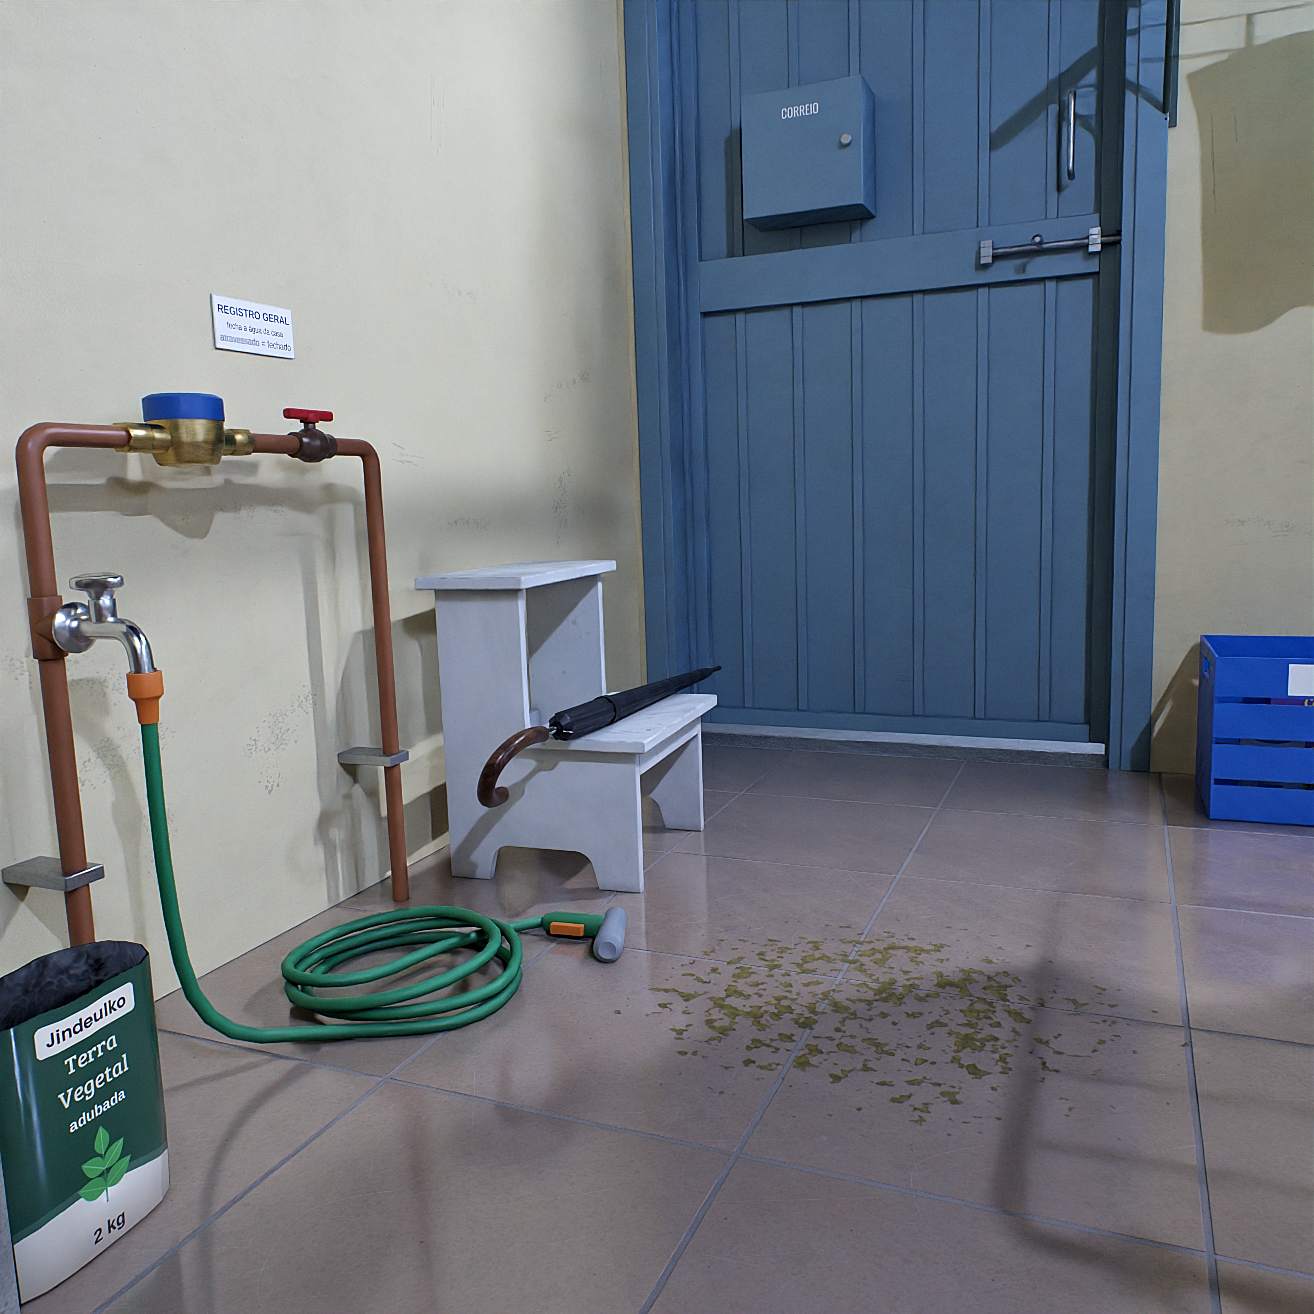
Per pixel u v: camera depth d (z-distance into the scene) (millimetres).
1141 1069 1158
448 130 1948
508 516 2167
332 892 1709
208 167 1446
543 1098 1140
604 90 2512
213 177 1455
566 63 2343
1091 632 2479
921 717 2633
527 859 1903
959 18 2408
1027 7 2353
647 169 2578
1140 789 2208
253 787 1548
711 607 2828
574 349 2407
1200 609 2260
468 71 2001
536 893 1737
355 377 1730
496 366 2113
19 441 1120
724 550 2792
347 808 1737
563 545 2382
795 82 2556
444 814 1987
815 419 2655
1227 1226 911
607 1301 849
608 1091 1149
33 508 1125
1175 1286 845
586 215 2445
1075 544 2466
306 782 1648
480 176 2046
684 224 2686
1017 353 2457
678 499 2719
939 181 2470
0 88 1180
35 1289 868
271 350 1554
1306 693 1905
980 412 2499
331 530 1687
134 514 1352
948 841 1924
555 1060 1217
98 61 1290
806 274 2588
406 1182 1006
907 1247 898
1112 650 2335
